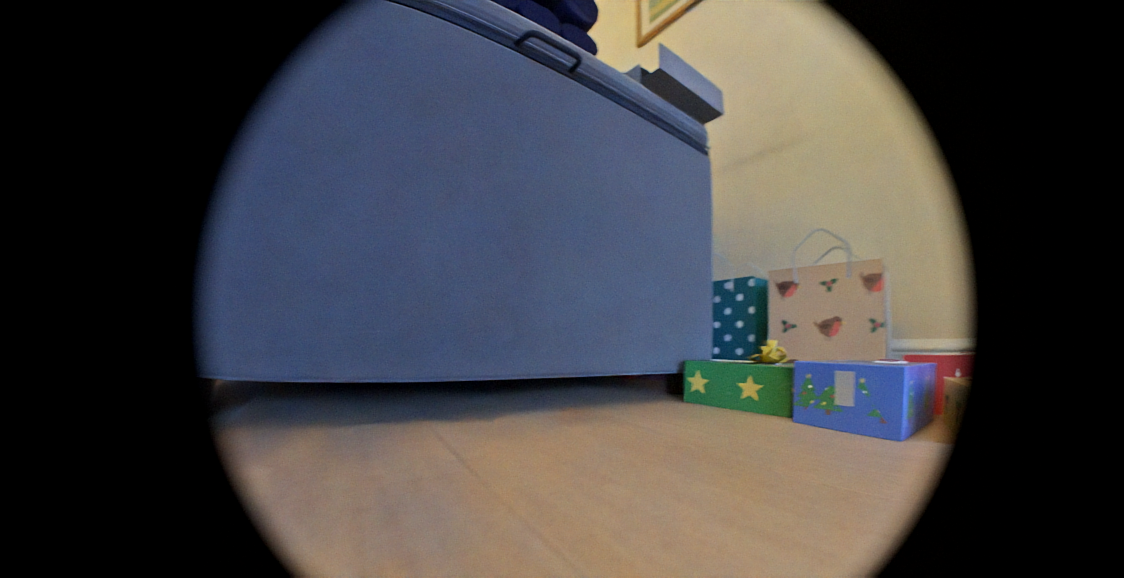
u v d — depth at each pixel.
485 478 0.226
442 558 0.135
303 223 0.292
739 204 0.962
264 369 0.269
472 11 0.393
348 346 0.312
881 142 0.668
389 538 0.145
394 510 0.171
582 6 0.589
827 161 0.769
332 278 0.306
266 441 0.243
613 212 0.519
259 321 0.268
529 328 0.428
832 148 0.759
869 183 0.693
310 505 0.161
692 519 0.180
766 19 0.894
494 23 0.412
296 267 0.288
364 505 0.172
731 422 0.422
